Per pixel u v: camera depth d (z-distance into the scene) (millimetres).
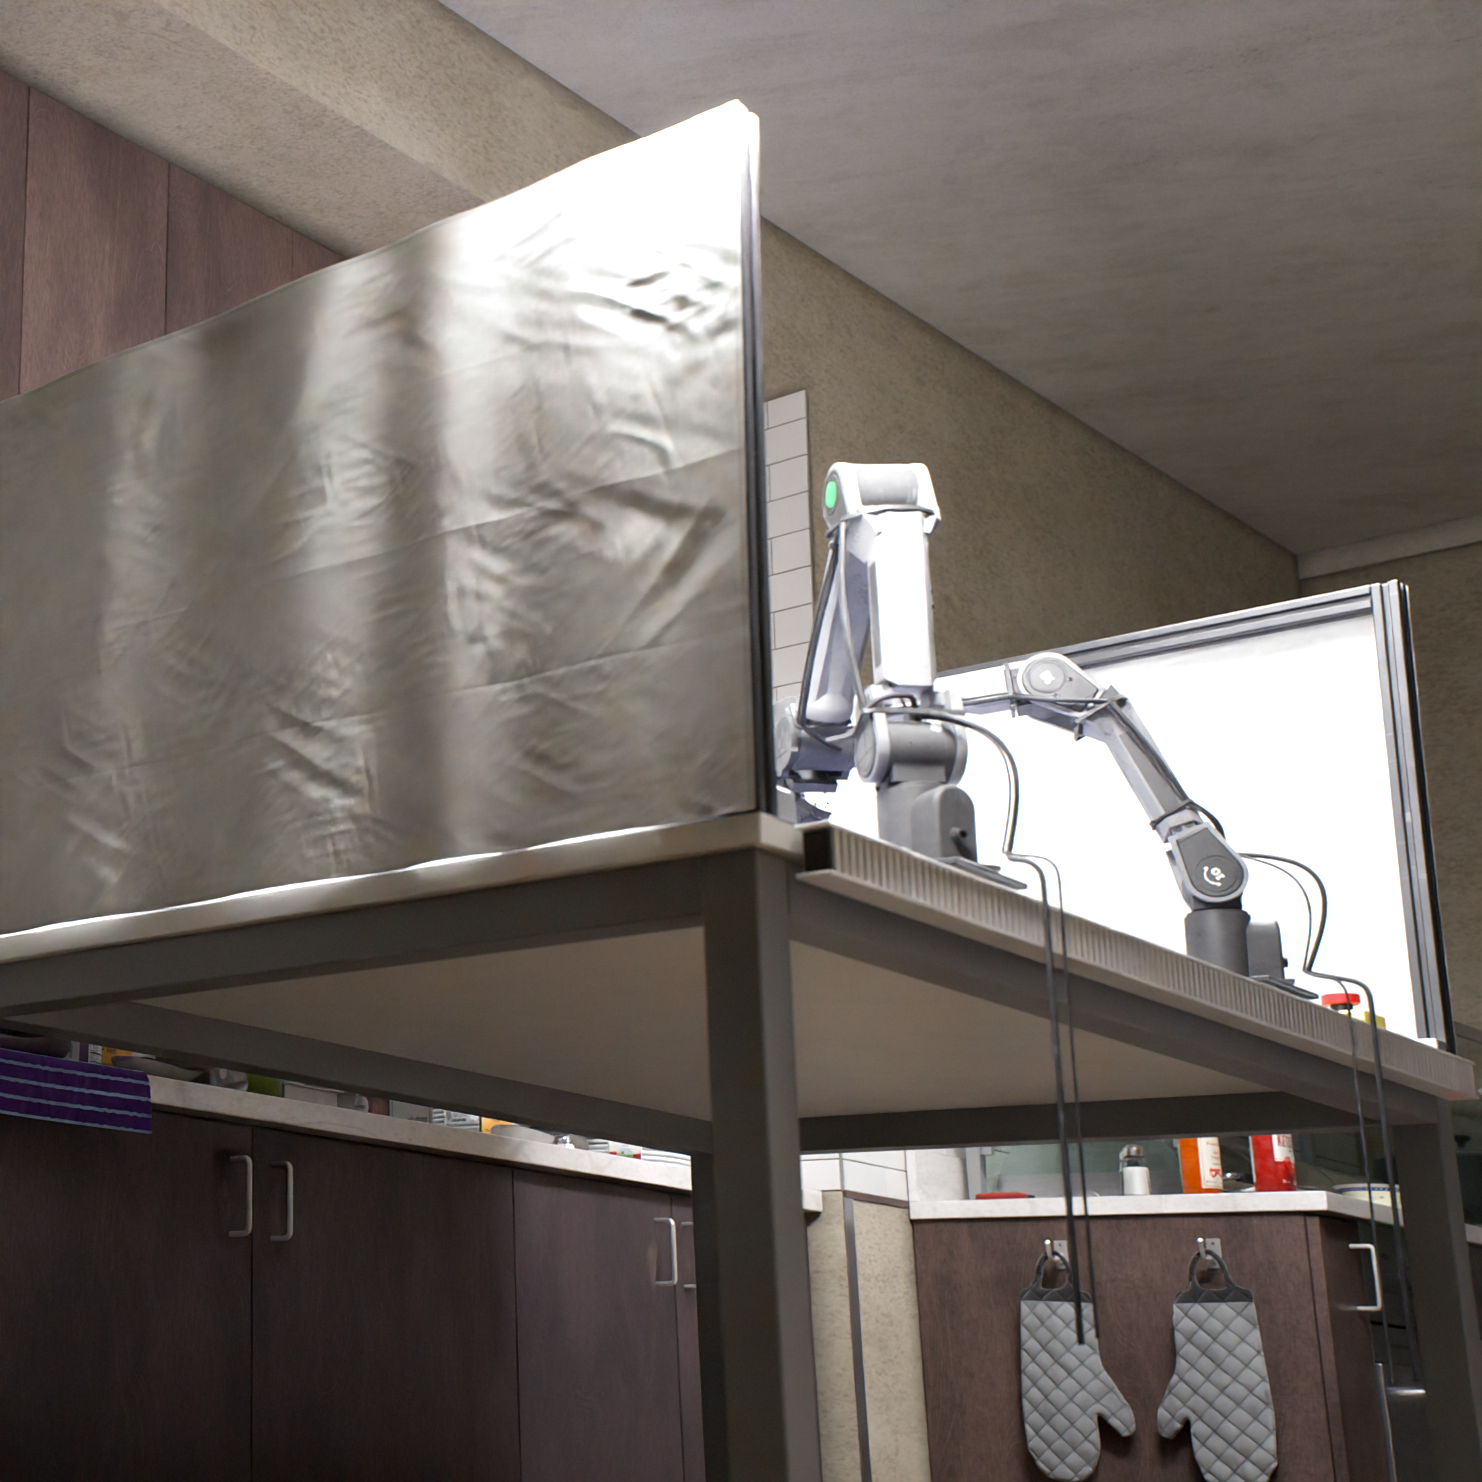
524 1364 3795
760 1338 1836
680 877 1956
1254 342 5261
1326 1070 2718
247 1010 2765
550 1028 2815
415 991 2605
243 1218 3395
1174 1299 4178
